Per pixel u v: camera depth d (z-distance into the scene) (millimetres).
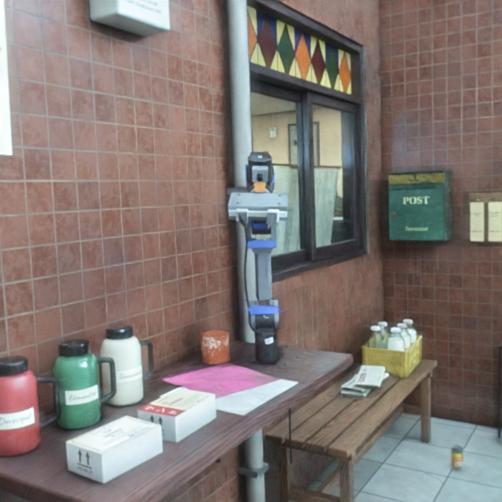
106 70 1541
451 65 3106
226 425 1290
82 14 1469
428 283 3285
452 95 3119
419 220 3132
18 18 1313
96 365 1321
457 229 3175
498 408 2956
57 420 1239
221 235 2005
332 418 2334
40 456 1168
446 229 3091
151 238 1703
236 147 1998
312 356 1803
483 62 3024
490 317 3132
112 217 1569
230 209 1340
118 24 1529
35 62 1353
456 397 3268
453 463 2717
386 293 3417
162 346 1753
